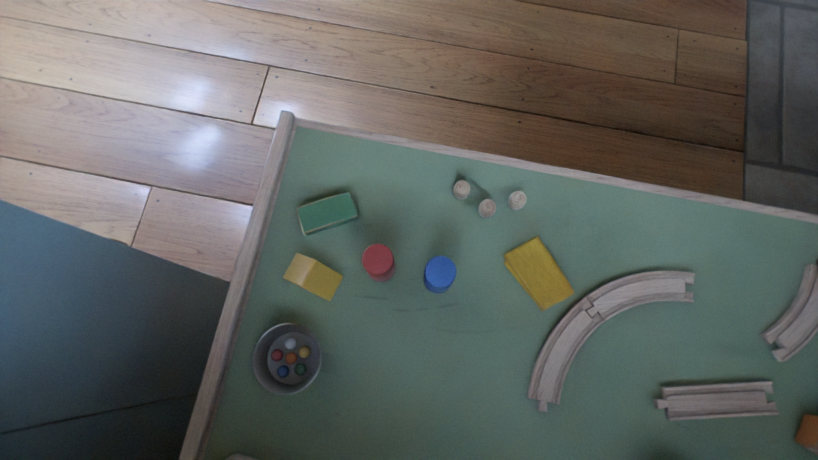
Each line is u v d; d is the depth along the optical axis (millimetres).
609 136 1388
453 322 706
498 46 1458
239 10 1479
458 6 1491
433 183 758
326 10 1482
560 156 1371
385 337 699
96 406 717
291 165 763
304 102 1405
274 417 671
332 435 666
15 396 564
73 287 624
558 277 708
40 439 617
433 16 1481
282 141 754
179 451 1022
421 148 774
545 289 704
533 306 713
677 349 699
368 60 1441
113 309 713
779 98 1428
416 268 725
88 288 652
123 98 1401
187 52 1440
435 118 1397
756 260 733
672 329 706
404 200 751
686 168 1366
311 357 687
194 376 1025
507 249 733
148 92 1406
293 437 665
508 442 666
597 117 1403
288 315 705
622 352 698
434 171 763
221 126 1382
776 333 698
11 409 562
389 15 1480
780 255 736
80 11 1472
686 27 1481
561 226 743
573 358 683
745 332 706
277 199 749
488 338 700
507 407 677
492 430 670
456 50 1453
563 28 1476
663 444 667
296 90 1414
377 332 701
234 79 1420
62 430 654
